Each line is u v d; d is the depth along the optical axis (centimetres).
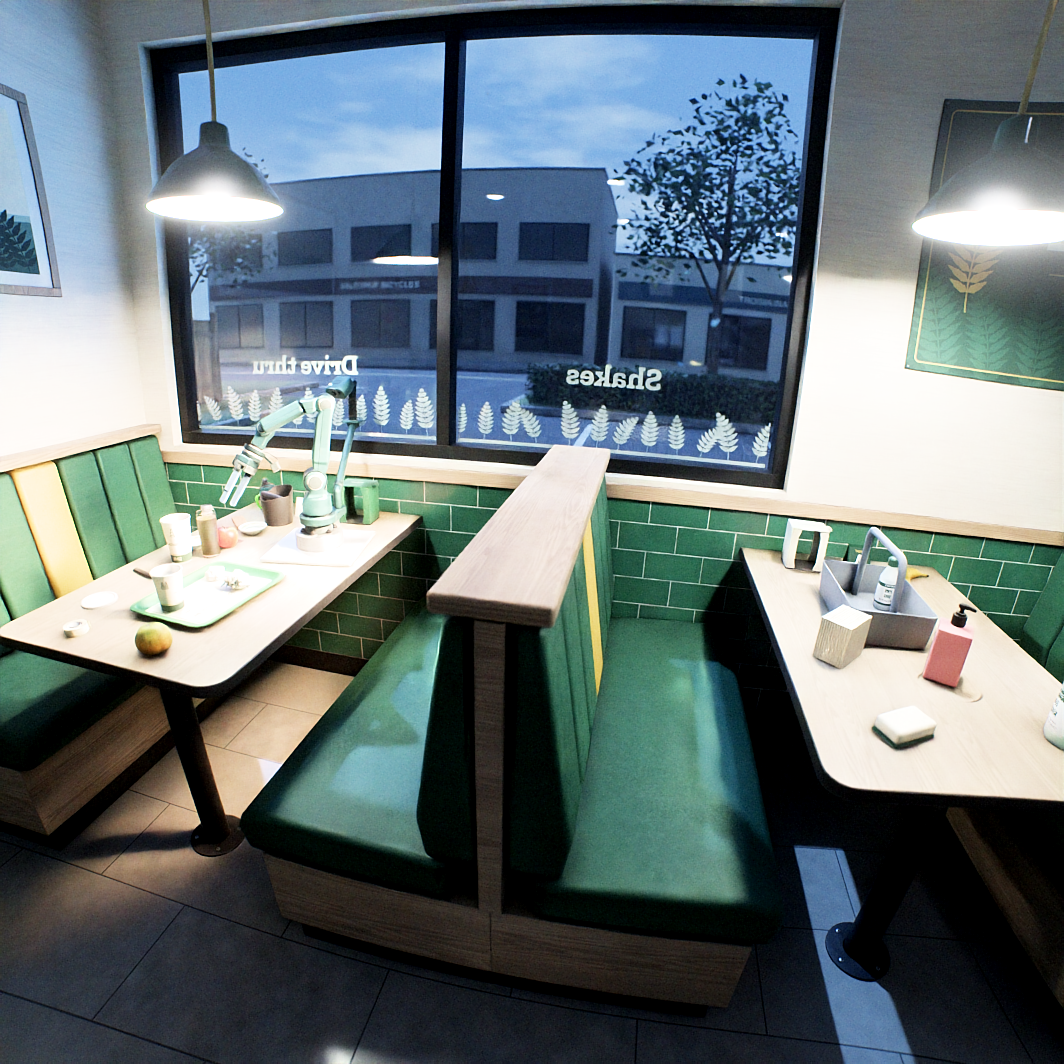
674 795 125.3
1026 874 121.3
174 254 200.7
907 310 162.4
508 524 114.6
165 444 223.7
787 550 179.5
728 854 108.4
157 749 180.7
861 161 150.7
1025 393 162.8
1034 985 116.7
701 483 194.6
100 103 175.5
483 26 158.9
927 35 136.6
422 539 216.1
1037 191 88.8
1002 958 125.2
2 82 147.2
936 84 140.0
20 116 152.3
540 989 119.9
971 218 115.1
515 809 97.4
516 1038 110.1
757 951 130.8
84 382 188.7
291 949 125.3
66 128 165.8
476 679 88.5
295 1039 105.7
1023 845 124.0
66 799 140.7
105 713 150.7
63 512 175.2
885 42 138.9
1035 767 90.2
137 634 111.4
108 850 144.2
